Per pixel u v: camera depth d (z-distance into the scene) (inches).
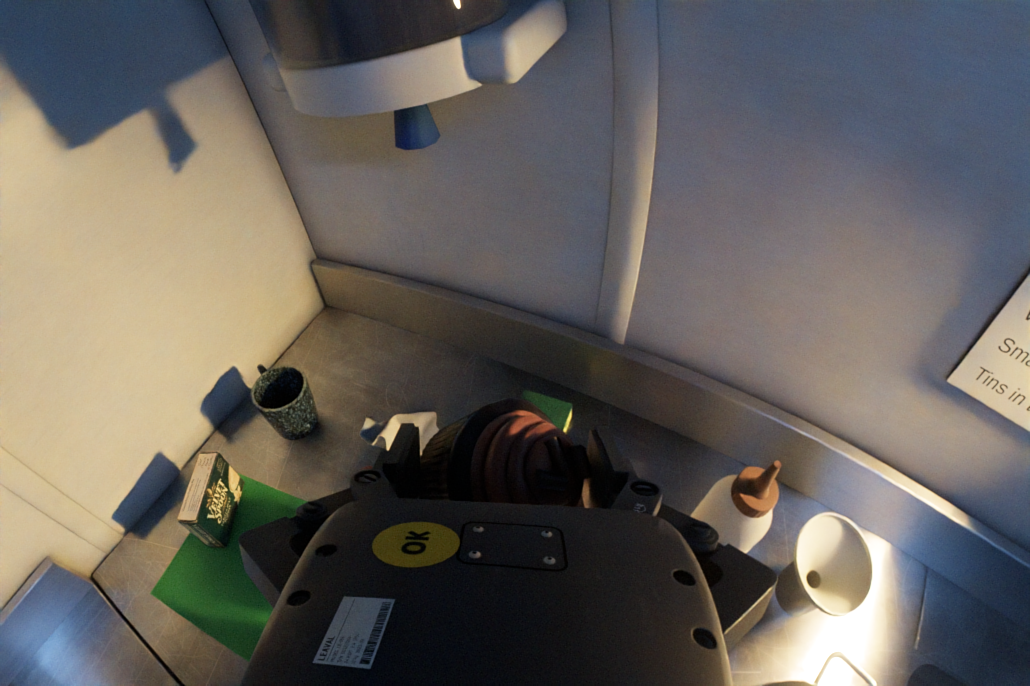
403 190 22.89
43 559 27.50
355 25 10.05
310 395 27.57
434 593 3.58
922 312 6.57
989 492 5.63
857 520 12.39
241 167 25.84
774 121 8.02
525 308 23.30
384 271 29.33
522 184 17.78
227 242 27.49
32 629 27.56
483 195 19.73
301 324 34.80
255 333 32.07
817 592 11.49
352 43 10.52
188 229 25.39
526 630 2.97
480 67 10.07
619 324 19.23
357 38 10.35
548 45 10.27
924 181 4.57
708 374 16.99
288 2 10.39
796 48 5.82
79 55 17.47
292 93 13.35
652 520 3.84
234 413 33.03
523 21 9.26
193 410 31.11
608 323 19.71
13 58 15.80
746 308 13.40
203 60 21.29
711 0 6.90
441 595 3.53
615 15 9.57
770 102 7.72
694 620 2.63
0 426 22.64
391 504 5.20
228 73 22.53
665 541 3.50
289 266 31.65
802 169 8.21
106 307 24.11
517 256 21.09
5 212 18.72
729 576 3.46
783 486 15.62
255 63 21.66
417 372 28.77
